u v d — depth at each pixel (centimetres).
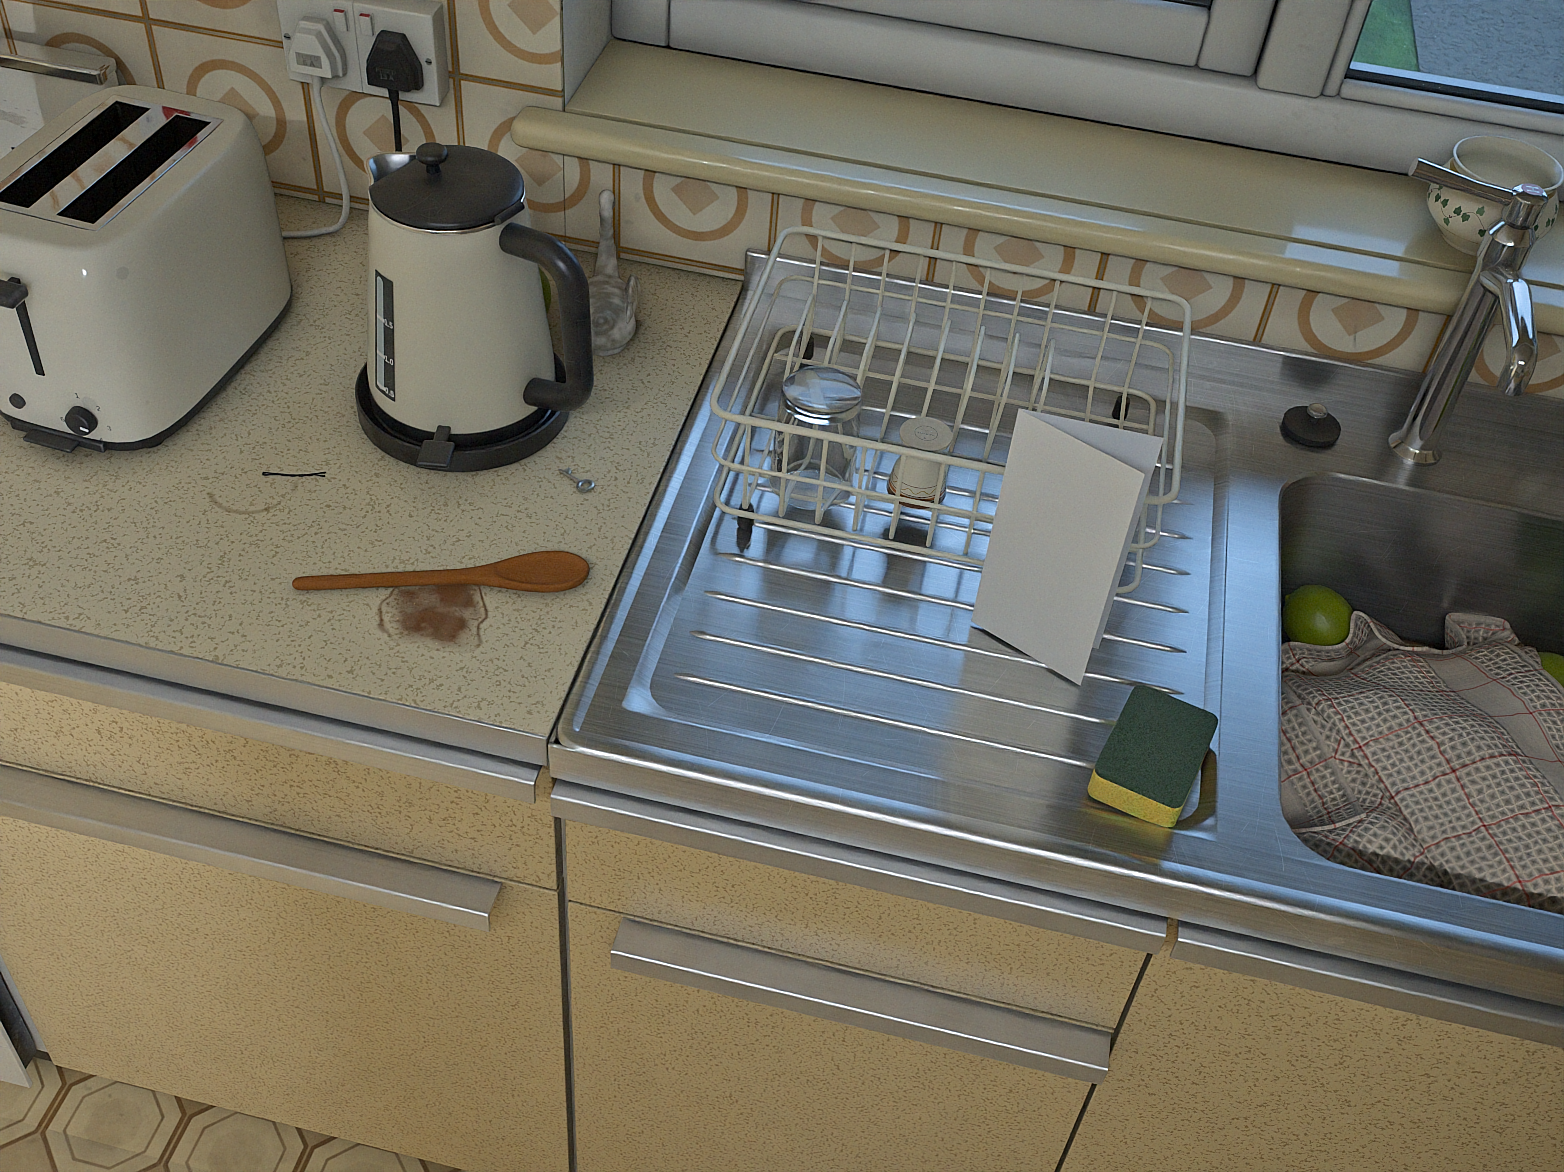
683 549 128.6
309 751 118.7
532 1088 154.6
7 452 131.1
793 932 126.6
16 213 121.9
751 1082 144.3
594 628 121.7
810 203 147.7
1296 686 137.3
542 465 134.4
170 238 125.3
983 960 123.4
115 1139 183.5
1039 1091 134.4
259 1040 160.7
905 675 121.0
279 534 126.4
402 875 130.9
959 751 116.5
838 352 145.6
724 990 128.3
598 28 152.8
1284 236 139.8
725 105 149.3
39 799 133.8
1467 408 145.9
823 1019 134.4
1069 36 148.0
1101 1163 140.2
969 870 112.6
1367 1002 110.7
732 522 132.2
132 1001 161.2
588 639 120.8
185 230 126.9
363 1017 152.4
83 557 123.2
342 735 117.2
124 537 125.0
